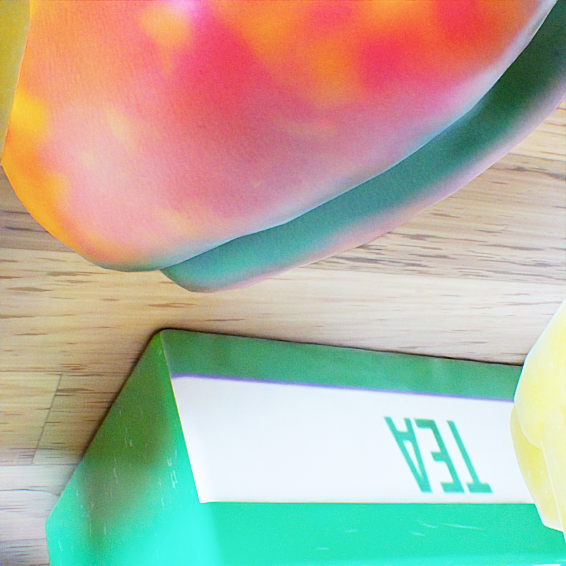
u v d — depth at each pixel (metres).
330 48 0.098
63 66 0.112
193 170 0.113
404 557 0.221
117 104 0.110
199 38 0.101
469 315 0.276
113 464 0.250
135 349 0.246
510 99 0.121
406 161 0.126
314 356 0.257
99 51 0.108
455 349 0.287
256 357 0.247
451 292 0.265
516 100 0.122
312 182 0.115
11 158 0.125
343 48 0.098
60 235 0.132
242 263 0.145
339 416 0.247
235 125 0.107
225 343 0.245
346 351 0.265
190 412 0.224
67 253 0.214
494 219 0.246
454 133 0.124
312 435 0.238
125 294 0.230
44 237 0.209
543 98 0.124
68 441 0.269
